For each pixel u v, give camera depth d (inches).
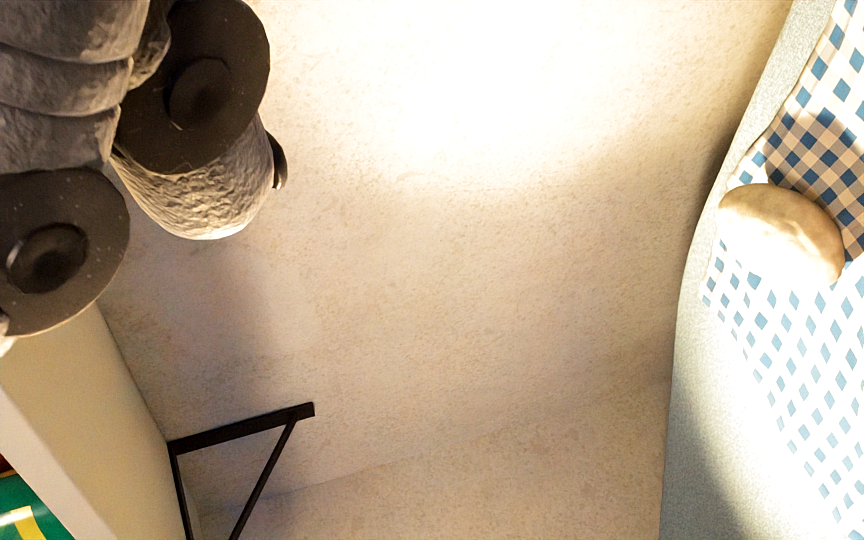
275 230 23.96
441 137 22.85
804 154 18.58
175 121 4.05
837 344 19.30
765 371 22.12
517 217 26.58
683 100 24.36
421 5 19.30
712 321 24.10
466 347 32.12
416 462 38.33
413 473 38.03
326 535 36.69
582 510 36.48
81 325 20.71
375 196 23.99
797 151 18.76
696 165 27.00
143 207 4.97
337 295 27.23
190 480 34.50
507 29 20.54
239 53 4.06
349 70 20.20
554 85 22.47
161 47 3.68
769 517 24.04
